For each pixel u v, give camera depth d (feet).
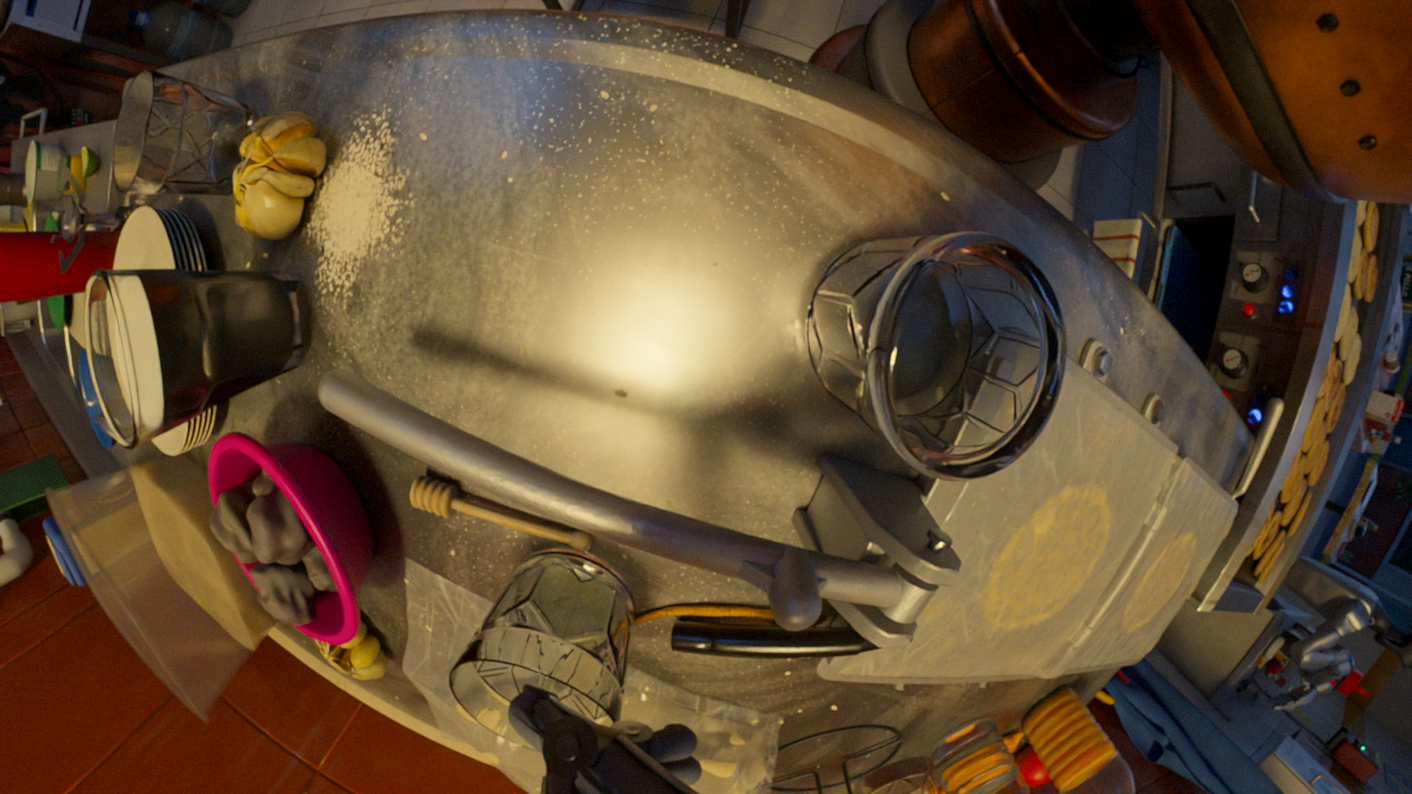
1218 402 0.617
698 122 0.574
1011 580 0.703
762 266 0.634
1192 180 1.126
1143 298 0.577
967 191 0.570
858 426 0.696
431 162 0.594
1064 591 0.719
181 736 0.439
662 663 0.866
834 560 0.464
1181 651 2.152
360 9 2.565
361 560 0.712
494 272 0.649
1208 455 0.674
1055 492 0.643
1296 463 0.615
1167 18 0.173
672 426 0.708
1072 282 0.595
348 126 0.563
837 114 0.551
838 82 0.534
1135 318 0.590
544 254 0.640
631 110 0.570
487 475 0.441
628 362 0.682
